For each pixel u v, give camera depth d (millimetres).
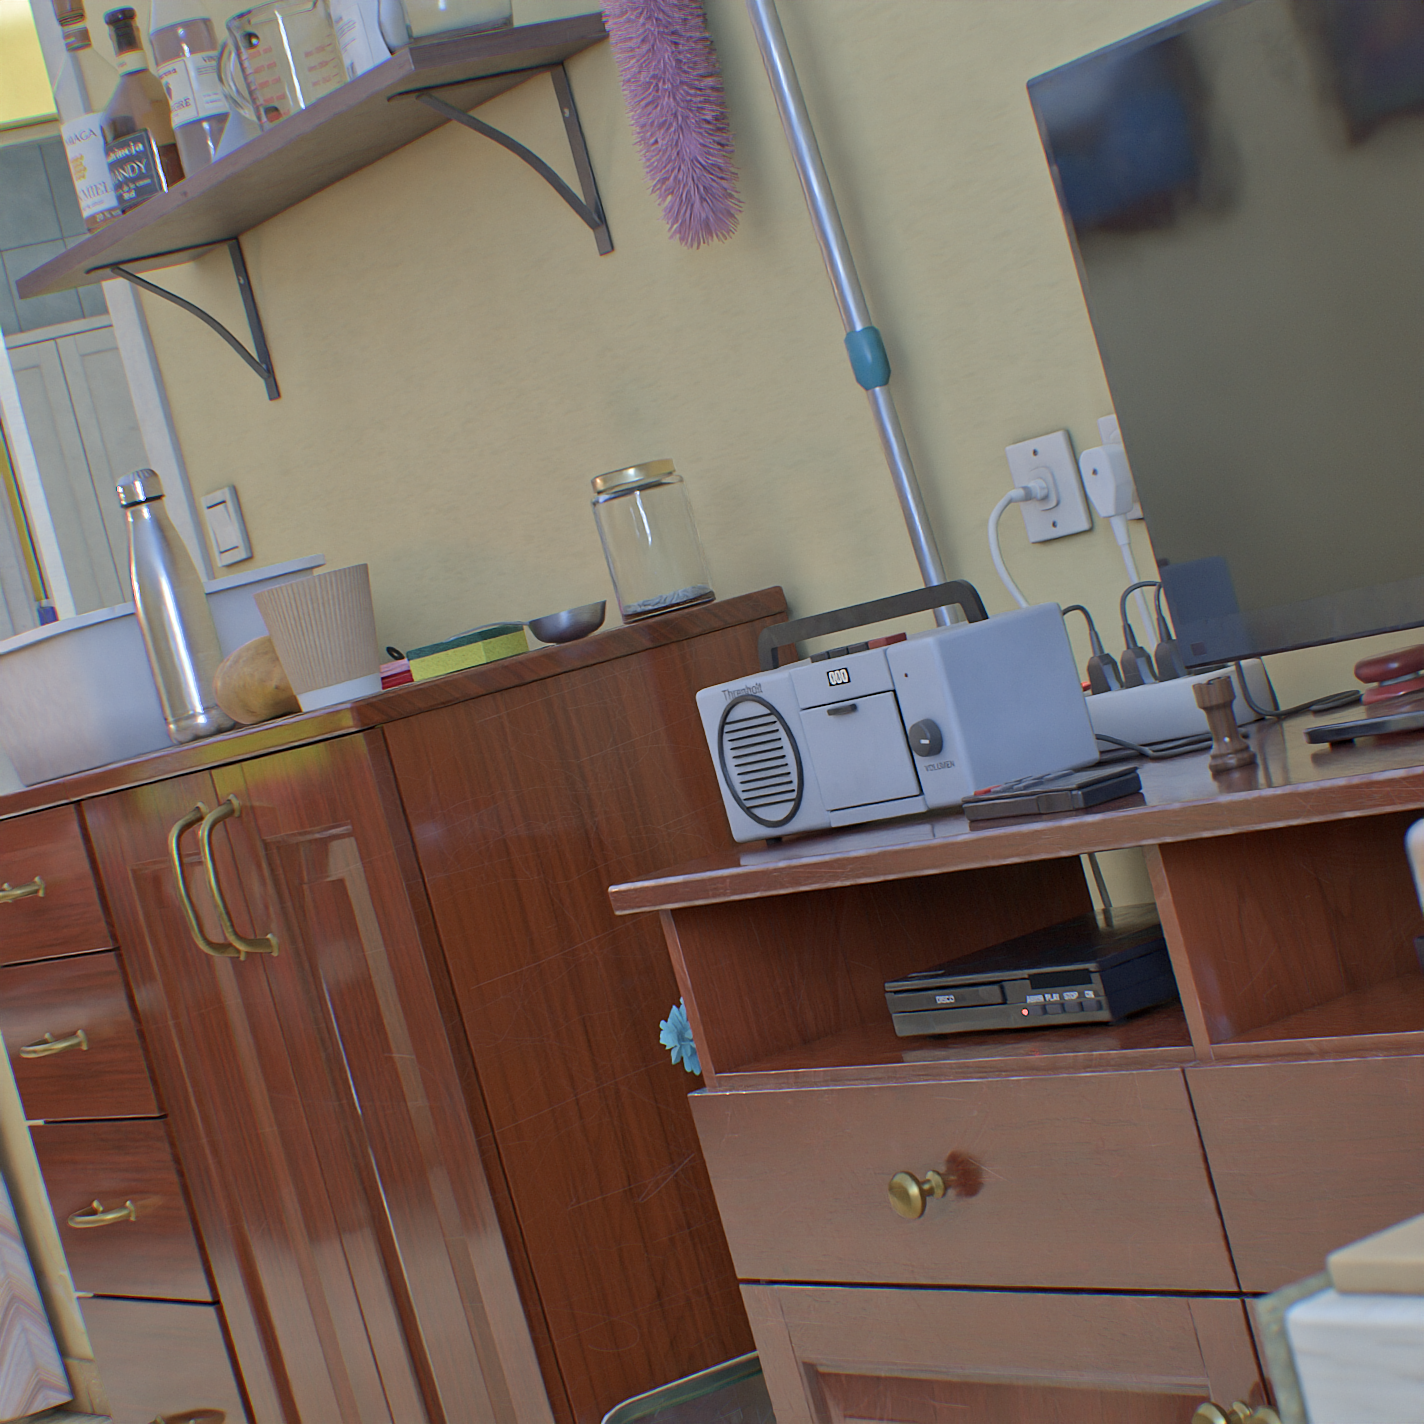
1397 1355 453
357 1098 3491
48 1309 5668
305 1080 3574
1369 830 2533
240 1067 3697
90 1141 4081
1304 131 2454
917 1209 2700
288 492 4326
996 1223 2673
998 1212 2667
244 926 3603
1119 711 2948
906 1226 2771
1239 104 2504
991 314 3170
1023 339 3142
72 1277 4235
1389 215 2404
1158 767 2685
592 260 3666
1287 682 2972
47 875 3993
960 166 3154
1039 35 3027
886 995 2866
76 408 10901
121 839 3802
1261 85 2480
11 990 4168
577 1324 3338
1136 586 2958
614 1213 3366
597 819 3396
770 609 3492
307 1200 3640
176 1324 4006
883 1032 2964
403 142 3877
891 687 2798
